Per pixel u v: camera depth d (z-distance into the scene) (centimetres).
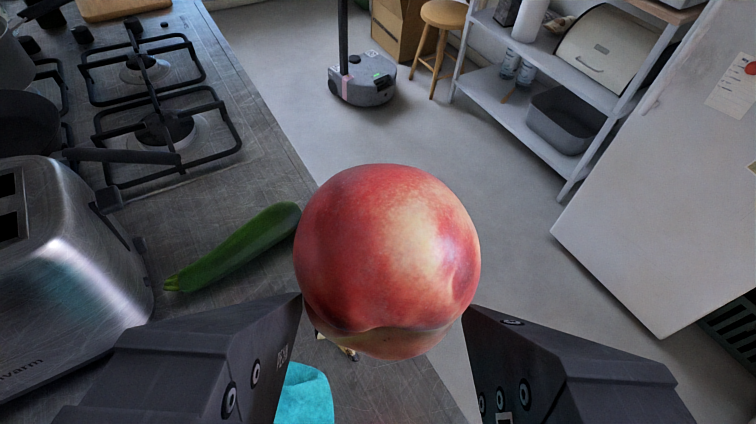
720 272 111.9
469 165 196.7
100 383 7.9
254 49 256.2
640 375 8.6
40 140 60.2
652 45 143.3
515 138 211.6
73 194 38.1
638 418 8.0
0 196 38.7
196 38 90.2
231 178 64.1
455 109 225.5
